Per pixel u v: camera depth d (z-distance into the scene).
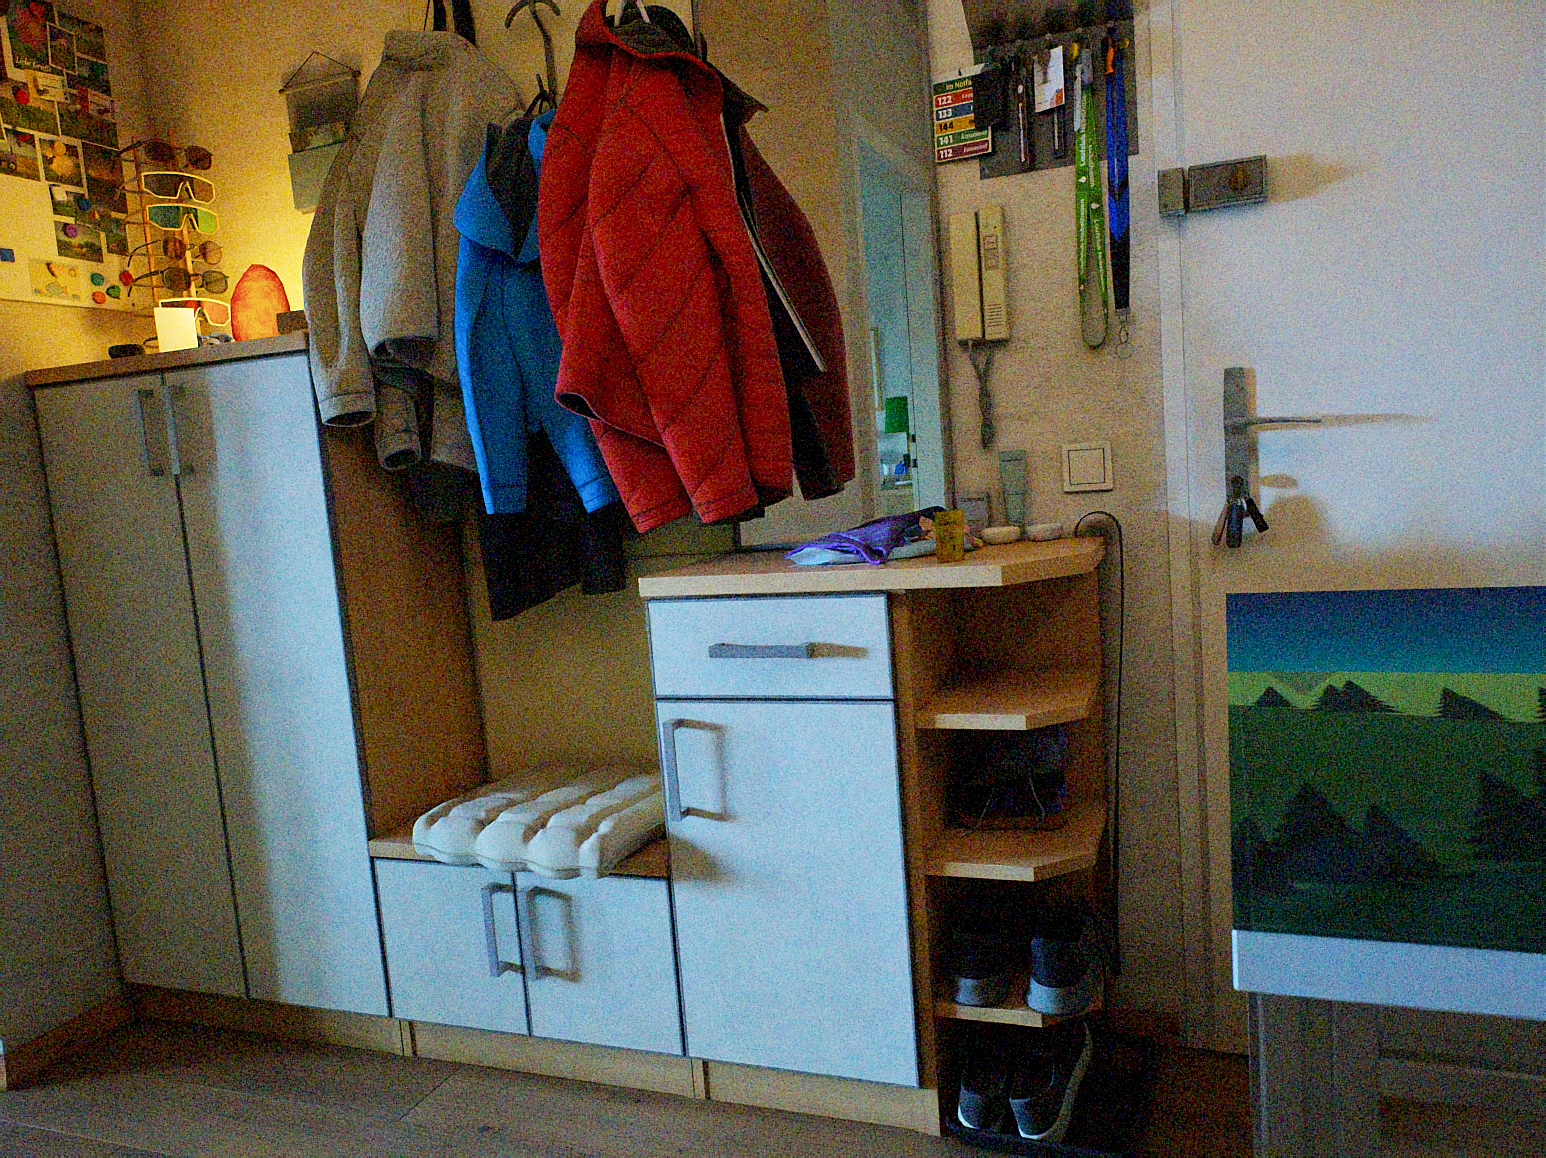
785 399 1.836
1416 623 1.116
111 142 2.365
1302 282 1.709
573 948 1.926
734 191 1.958
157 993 2.341
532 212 1.931
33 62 2.212
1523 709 0.784
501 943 1.979
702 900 1.823
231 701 2.126
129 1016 2.345
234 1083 2.069
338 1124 1.910
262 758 2.118
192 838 2.211
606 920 1.894
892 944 1.716
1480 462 1.659
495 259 1.924
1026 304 1.874
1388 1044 0.485
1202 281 1.757
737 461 1.792
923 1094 1.753
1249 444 1.765
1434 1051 0.479
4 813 2.135
